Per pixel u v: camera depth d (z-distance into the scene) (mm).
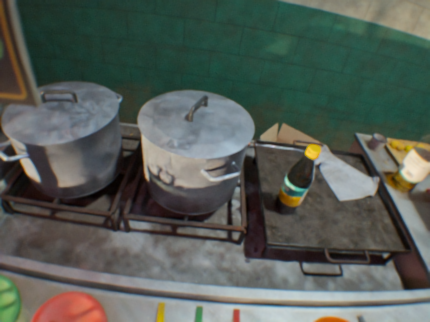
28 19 1623
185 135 556
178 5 1587
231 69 1871
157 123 577
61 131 542
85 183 641
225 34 1705
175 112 611
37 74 1915
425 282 616
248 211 811
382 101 1998
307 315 482
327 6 1555
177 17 1637
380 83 1894
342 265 710
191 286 475
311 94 1987
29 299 421
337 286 660
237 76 1907
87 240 658
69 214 706
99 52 1801
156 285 466
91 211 639
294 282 656
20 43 174
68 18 1633
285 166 875
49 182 603
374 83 1897
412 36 1635
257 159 850
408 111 2047
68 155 562
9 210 653
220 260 676
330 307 500
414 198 823
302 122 2166
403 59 1752
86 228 683
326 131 2222
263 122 2178
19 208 688
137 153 823
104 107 631
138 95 2037
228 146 560
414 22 1569
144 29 1692
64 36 1717
